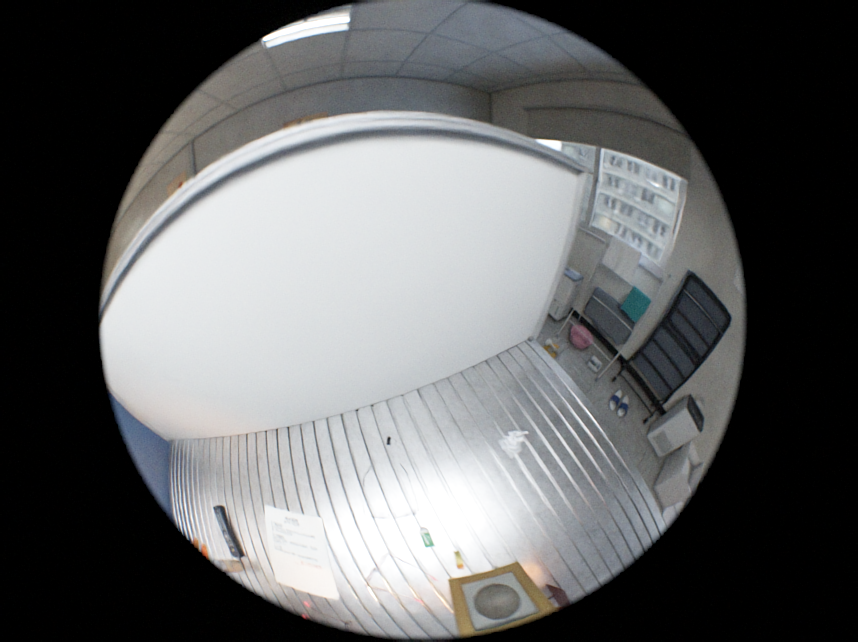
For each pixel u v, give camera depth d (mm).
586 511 221
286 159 151
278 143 121
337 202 220
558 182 320
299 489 335
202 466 252
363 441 475
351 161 191
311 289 281
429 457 443
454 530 279
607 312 1271
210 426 333
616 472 271
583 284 1611
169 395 196
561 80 521
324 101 998
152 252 80
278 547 159
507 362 661
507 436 457
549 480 339
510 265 428
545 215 371
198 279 166
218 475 263
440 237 318
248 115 664
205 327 210
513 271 446
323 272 274
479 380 617
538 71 537
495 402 553
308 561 156
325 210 220
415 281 356
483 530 269
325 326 334
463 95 1351
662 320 699
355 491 361
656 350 776
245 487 279
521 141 219
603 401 1068
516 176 285
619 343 1171
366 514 313
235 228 168
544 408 512
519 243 396
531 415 503
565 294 1567
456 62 713
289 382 377
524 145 227
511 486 353
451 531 278
